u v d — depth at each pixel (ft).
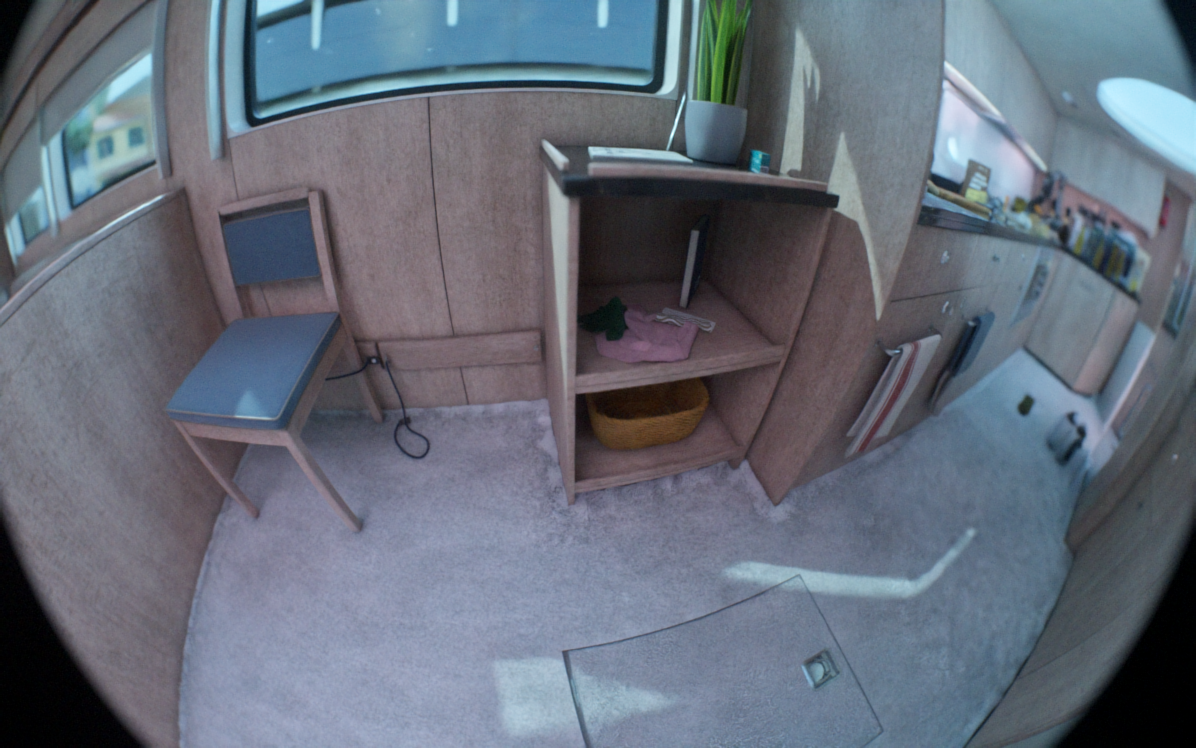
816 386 2.563
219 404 1.625
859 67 1.764
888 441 3.370
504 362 3.794
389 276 3.125
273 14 5.502
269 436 1.777
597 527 2.875
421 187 2.837
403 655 1.606
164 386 1.676
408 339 3.453
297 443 1.874
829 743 0.893
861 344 2.115
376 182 2.704
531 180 3.051
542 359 3.975
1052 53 1.779
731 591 2.291
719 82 2.338
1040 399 3.609
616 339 2.813
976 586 1.553
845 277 2.242
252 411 1.680
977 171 3.229
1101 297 2.670
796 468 2.745
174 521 1.308
